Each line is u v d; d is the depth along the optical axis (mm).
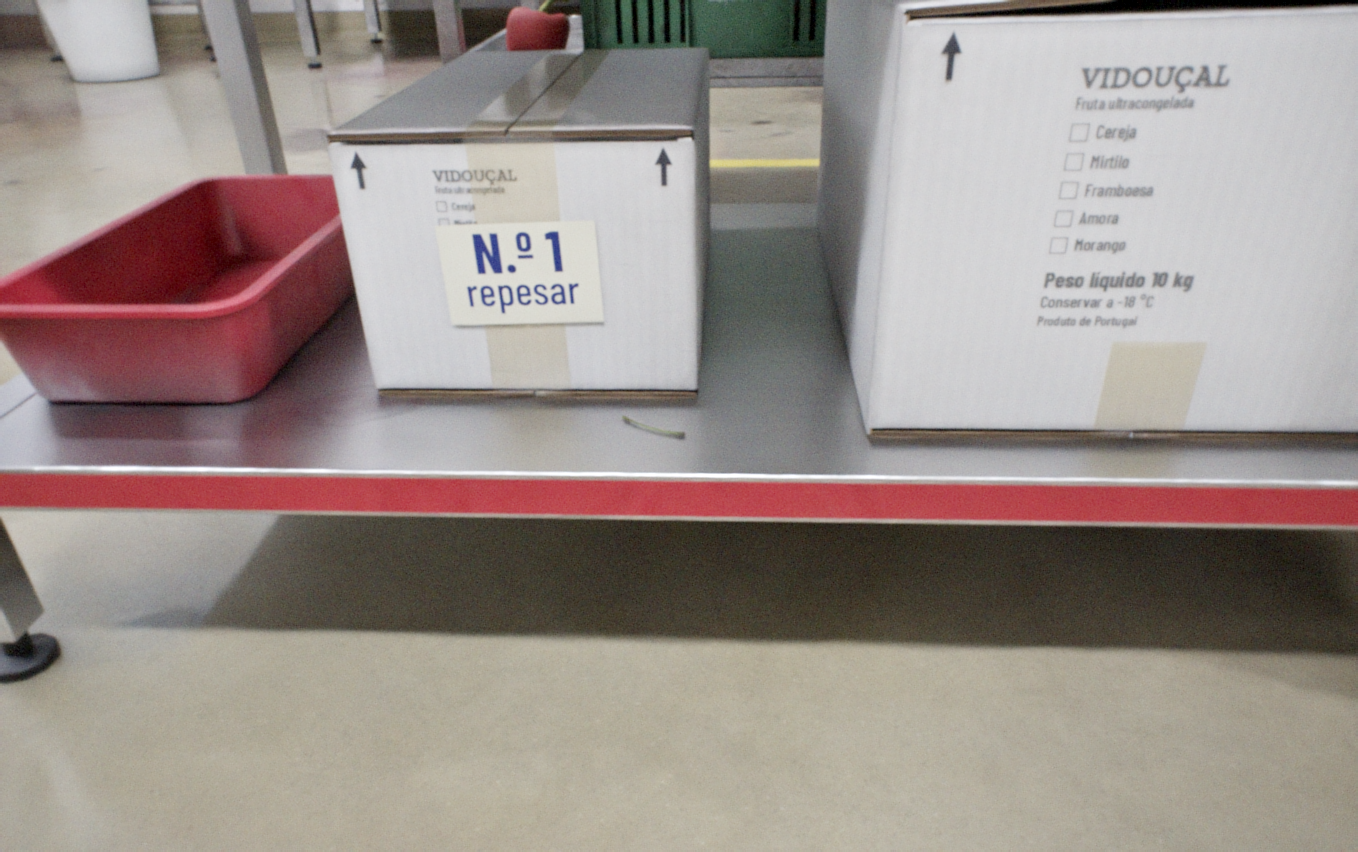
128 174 1749
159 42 3457
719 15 1156
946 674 585
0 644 601
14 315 535
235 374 565
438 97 587
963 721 551
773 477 494
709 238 784
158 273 714
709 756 534
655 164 500
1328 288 466
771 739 544
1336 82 419
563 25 1146
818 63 1079
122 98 2458
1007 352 492
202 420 562
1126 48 417
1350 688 567
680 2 1166
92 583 686
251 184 786
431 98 584
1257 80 420
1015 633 615
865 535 713
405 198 518
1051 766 522
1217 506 485
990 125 436
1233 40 413
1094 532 709
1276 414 501
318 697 582
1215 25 410
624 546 709
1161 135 434
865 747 537
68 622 650
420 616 645
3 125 2172
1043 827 488
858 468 497
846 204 626
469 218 521
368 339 563
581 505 509
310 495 517
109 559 711
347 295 715
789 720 556
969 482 487
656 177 504
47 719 572
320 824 501
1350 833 482
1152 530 709
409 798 514
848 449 514
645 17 1163
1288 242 456
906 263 472
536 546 712
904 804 503
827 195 748
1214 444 509
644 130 493
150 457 526
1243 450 503
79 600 670
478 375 570
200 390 570
